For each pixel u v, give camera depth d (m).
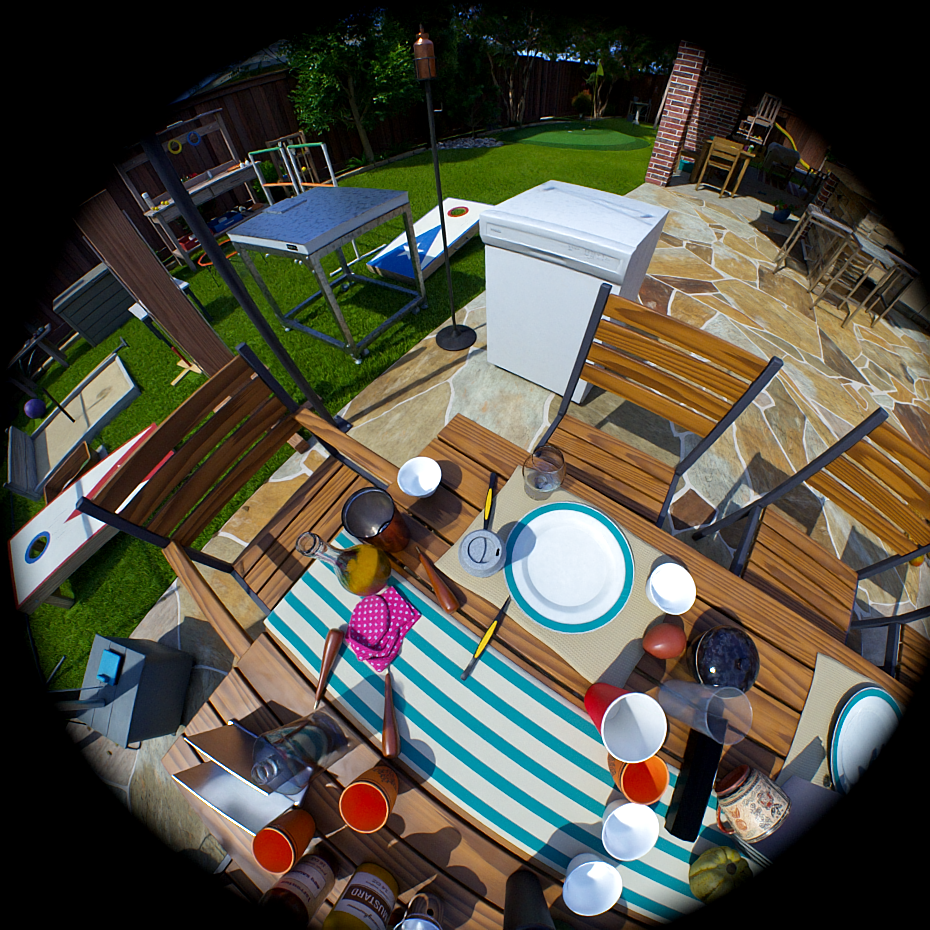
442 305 2.144
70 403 1.925
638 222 0.997
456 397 1.726
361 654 0.461
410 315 2.120
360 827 0.313
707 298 2.216
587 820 0.361
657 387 0.829
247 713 0.441
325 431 0.823
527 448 1.552
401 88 3.434
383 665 0.469
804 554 0.814
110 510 0.532
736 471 1.451
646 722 0.360
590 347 0.870
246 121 3.056
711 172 4.160
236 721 0.433
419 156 4.731
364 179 4.134
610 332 0.801
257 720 0.436
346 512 0.471
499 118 6.538
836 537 1.245
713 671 0.388
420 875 0.328
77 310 2.076
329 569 0.557
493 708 0.450
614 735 0.378
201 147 2.849
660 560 0.550
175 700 0.924
